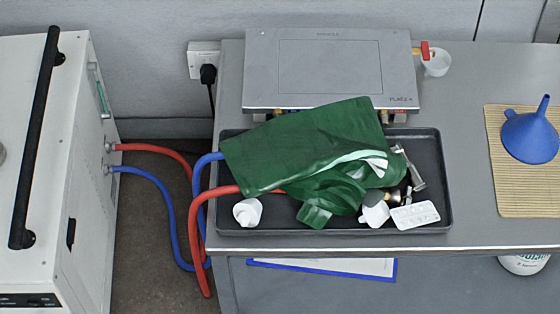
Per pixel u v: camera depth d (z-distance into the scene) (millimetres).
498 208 1297
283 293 1570
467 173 1344
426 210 1282
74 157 1379
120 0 1530
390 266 1605
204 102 1801
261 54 1430
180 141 1900
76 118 1405
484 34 1621
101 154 1612
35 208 1271
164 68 1702
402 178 1265
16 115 1390
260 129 1333
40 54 1482
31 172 1252
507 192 1316
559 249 1267
